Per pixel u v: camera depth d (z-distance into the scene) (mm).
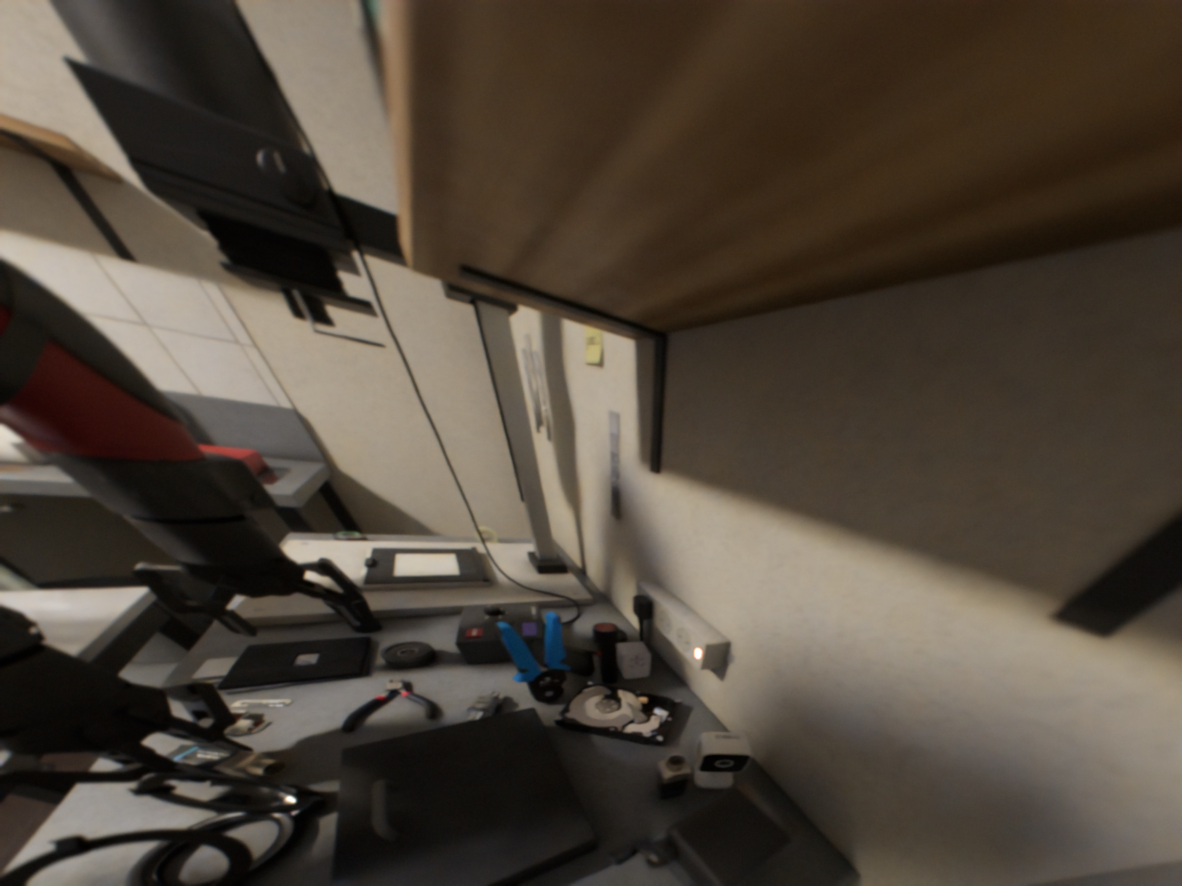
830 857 359
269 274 393
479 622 541
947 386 169
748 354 260
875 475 212
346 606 424
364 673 469
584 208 156
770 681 374
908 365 180
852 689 282
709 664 431
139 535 1086
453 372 1111
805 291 194
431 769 323
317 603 566
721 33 79
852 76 83
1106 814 172
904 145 98
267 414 1004
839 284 180
